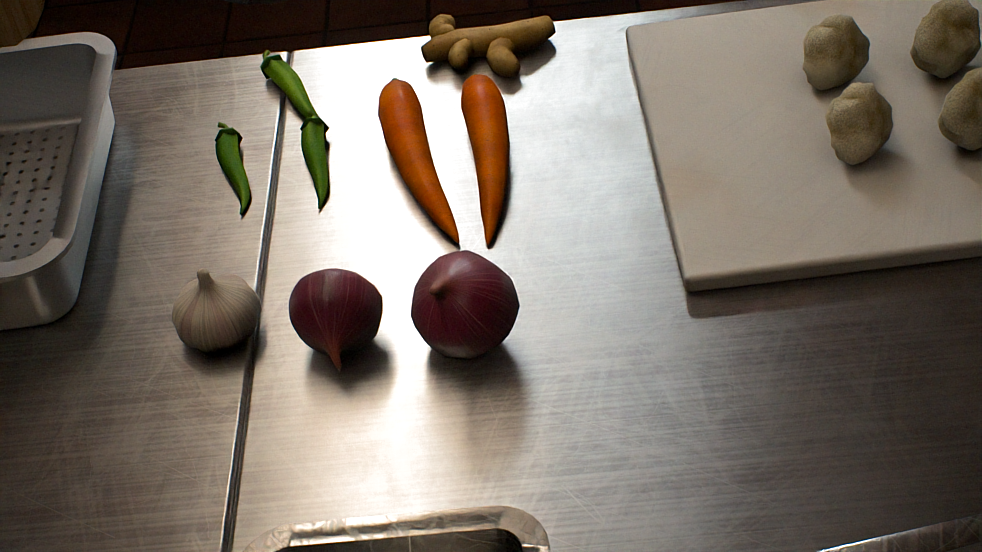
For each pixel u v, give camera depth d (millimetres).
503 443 796
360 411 826
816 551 721
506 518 710
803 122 947
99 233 972
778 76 986
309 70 1084
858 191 891
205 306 851
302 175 992
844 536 726
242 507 785
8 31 629
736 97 974
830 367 809
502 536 710
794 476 757
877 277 856
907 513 732
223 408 840
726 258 861
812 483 752
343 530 716
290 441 816
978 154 903
